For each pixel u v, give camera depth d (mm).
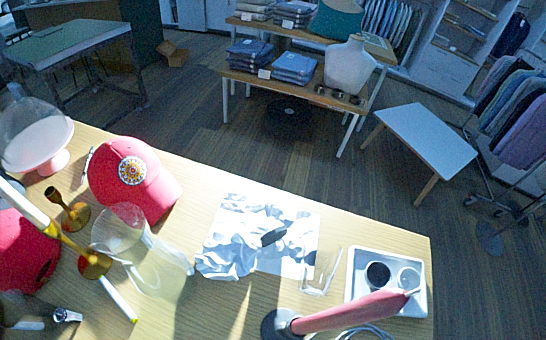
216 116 1939
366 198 1573
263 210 527
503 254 1381
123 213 437
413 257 492
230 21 1585
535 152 1252
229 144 1735
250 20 1553
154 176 479
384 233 527
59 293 327
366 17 2710
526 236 1530
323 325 161
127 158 422
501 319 1042
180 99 2052
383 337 371
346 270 457
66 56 1023
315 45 3181
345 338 367
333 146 1883
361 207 1516
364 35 1807
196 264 426
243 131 1852
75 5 1757
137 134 1684
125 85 2142
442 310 1090
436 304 1114
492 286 1199
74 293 336
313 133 1957
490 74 1592
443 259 1317
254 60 1406
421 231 1446
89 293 345
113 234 431
